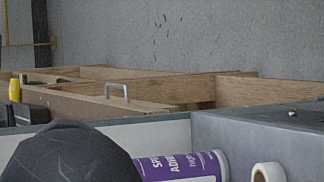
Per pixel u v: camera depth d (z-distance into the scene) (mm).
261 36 3123
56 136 146
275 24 3021
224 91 3048
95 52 5025
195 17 3656
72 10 5413
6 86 2628
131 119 1424
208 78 3112
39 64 6018
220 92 3079
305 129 1135
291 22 2917
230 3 3337
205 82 3109
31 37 5998
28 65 5999
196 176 1309
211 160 1325
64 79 3636
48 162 142
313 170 1097
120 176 144
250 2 3182
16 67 5974
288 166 1156
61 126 157
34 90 2305
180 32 3821
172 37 3912
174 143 1448
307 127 1155
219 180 1321
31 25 5994
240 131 1283
